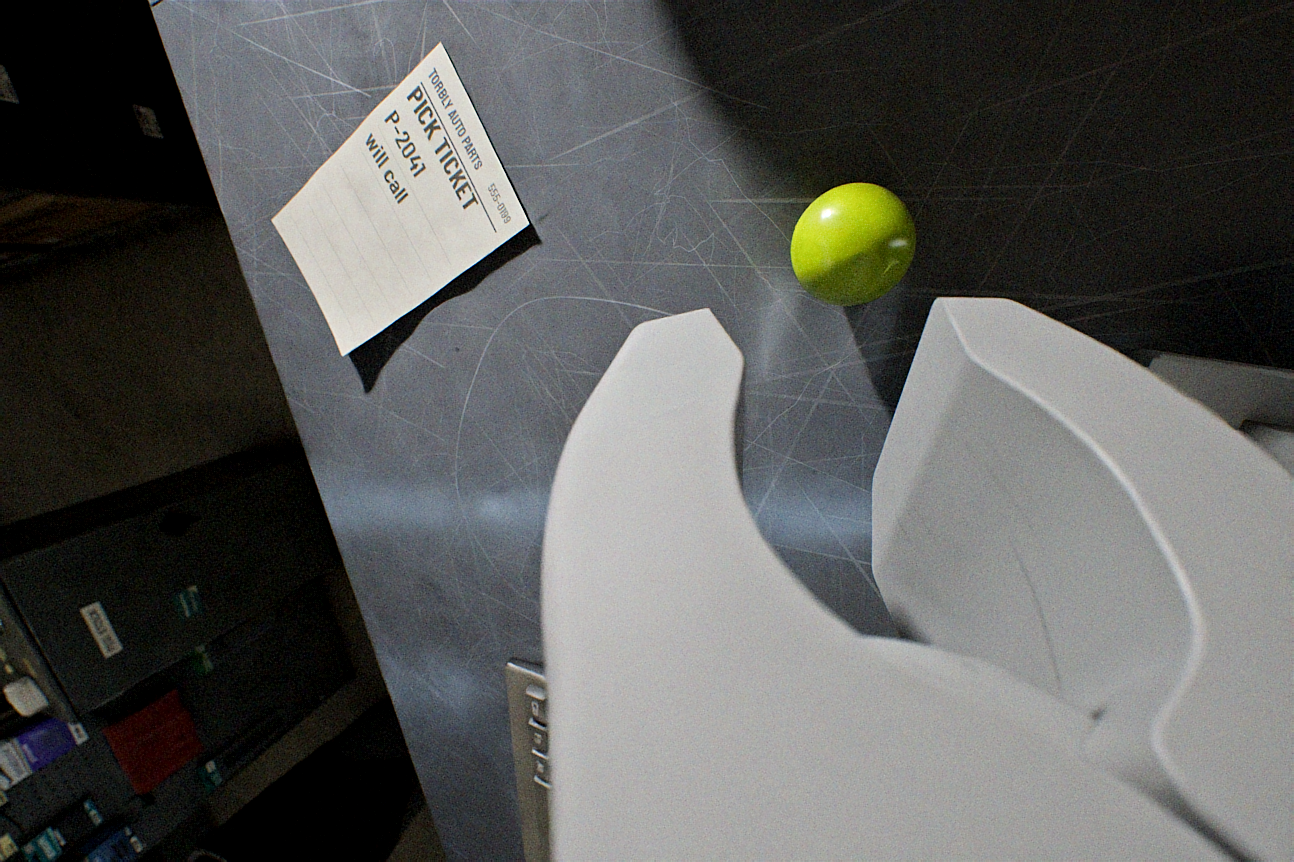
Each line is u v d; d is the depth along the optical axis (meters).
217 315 1.820
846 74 0.165
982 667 0.053
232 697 1.802
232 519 1.595
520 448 0.260
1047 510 0.065
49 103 1.221
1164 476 0.053
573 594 0.052
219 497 1.564
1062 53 0.145
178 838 3.353
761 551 0.052
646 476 0.062
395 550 0.322
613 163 0.199
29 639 1.193
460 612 0.318
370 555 0.332
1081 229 0.156
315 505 1.845
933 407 0.090
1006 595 0.075
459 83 0.210
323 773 1.829
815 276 0.158
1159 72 0.140
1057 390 0.065
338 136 0.240
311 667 2.068
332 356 0.287
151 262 1.858
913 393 0.105
